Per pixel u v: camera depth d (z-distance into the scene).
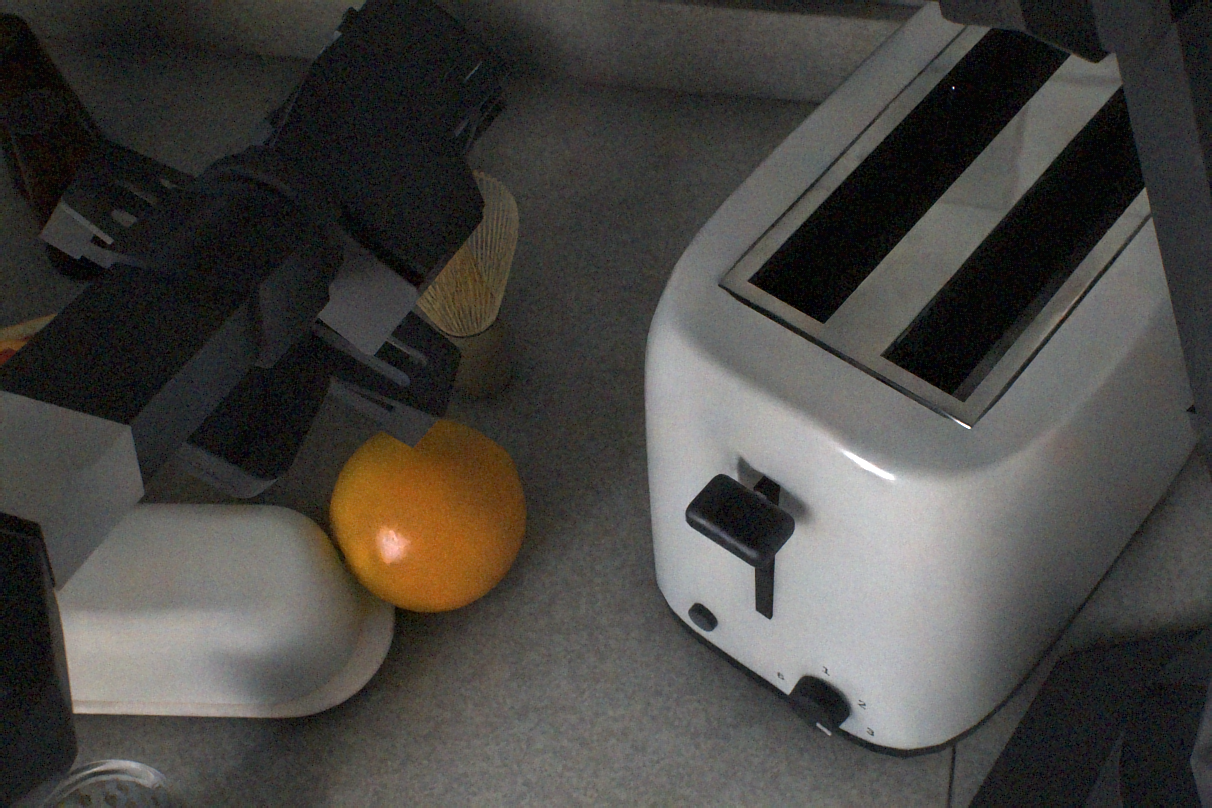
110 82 0.946
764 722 0.697
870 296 0.577
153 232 0.442
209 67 0.948
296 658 0.686
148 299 0.424
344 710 0.714
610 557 0.748
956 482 0.536
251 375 0.514
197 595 0.676
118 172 0.581
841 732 0.678
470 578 0.692
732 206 0.607
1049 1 0.386
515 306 0.833
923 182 0.674
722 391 0.568
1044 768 0.668
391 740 0.704
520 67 0.919
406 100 0.498
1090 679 0.688
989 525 0.548
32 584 0.340
